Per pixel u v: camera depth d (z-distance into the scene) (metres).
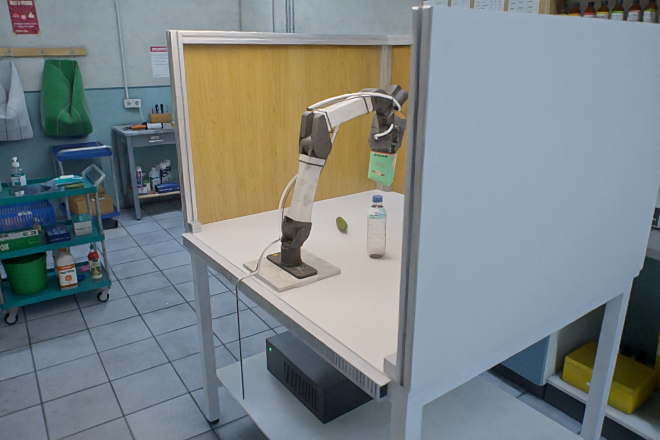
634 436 2.003
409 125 0.875
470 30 0.849
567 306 1.331
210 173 1.955
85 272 3.400
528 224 1.112
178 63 1.747
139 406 2.310
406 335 1.001
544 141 1.067
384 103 1.563
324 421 1.862
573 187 1.190
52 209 4.472
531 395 2.384
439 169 0.891
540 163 1.079
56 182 3.134
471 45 0.860
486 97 0.918
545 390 2.347
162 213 5.074
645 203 1.466
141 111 5.115
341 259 1.656
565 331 2.284
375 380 1.051
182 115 1.802
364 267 1.595
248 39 1.867
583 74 1.092
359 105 1.527
